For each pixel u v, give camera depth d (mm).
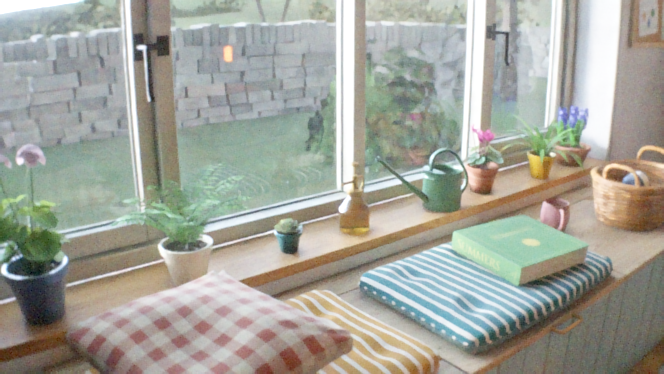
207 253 1225
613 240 1629
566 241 1386
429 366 1002
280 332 886
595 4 2158
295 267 1369
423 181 1723
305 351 878
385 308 1280
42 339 1020
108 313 931
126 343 854
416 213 1687
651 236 1651
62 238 1094
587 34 2216
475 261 1376
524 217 1532
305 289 1367
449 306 1185
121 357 835
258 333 879
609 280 1384
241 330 886
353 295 1339
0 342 991
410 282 1291
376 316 1247
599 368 1522
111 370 834
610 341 1521
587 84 2264
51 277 1031
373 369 974
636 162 1919
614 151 2283
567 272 1326
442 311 1173
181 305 936
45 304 1044
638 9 2145
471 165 1827
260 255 1405
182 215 1282
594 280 1326
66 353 1058
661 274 1678
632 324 1609
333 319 1135
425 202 1707
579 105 2314
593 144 2296
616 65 2148
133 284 1246
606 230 1705
